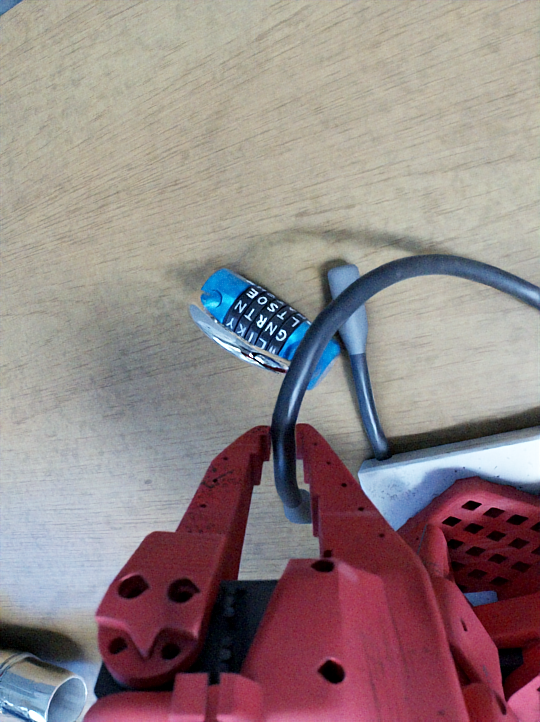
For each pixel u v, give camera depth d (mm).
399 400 235
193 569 94
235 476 137
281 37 231
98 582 319
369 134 223
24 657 327
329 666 79
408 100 215
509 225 209
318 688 74
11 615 354
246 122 242
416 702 78
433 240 220
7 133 295
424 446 234
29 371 314
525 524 190
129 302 280
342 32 221
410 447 236
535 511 188
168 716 72
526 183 204
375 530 115
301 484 259
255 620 91
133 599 89
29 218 297
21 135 291
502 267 212
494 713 100
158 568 95
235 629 93
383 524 117
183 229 262
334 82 225
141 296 277
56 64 276
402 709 77
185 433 279
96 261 284
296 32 228
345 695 74
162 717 72
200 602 88
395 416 237
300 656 78
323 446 147
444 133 212
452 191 214
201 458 278
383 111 220
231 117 245
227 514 124
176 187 260
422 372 230
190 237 261
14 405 323
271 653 79
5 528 343
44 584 337
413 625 89
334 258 237
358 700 74
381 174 224
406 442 237
